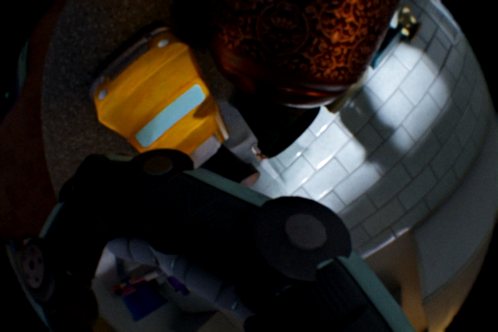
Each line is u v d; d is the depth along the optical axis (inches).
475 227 4.97
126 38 3.63
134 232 2.46
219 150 12.09
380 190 18.68
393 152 17.01
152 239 2.42
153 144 4.59
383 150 17.70
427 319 5.27
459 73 7.72
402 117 15.52
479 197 5.96
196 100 4.79
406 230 16.98
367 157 19.05
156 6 3.38
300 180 24.39
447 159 12.45
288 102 4.38
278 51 3.01
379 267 19.87
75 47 2.48
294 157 24.21
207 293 2.13
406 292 16.84
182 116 4.71
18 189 19.49
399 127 16.00
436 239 11.03
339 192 21.75
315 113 10.82
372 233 19.90
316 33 2.51
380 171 18.34
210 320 41.55
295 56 3.01
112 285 26.30
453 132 11.23
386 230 18.70
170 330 49.63
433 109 12.65
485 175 5.47
